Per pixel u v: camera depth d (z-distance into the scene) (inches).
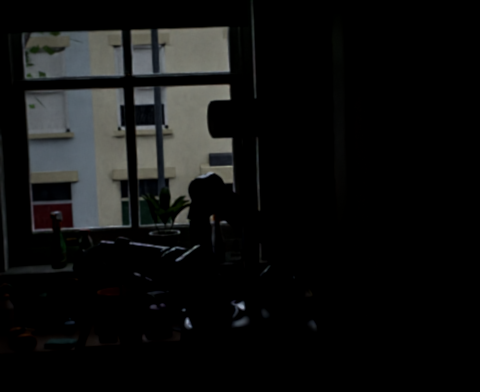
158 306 157.79
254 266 132.95
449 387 51.06
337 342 175.48
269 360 128.74
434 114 49.48
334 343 175.47
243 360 127.29
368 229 49.47
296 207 172.48
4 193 173.26
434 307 50.56
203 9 169.51
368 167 49.10
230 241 177.76
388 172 49.01
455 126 49.59
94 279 171.48
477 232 50.24
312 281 174.06
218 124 130.02
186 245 177.45
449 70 49.27
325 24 56.81
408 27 48.94
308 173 171.92
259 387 128.28
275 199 172.14
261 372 128.24
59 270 170.84
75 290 172.19
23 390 172.19
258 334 128.35
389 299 49.72
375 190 49.09
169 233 173.24
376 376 50.21
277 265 137.24
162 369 155.88
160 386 156.16
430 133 49.57
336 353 175.69
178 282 130.62
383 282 49.61
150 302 173.07
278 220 172.58
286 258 137.08
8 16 168.10
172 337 157.25
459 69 49.29
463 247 50.29
